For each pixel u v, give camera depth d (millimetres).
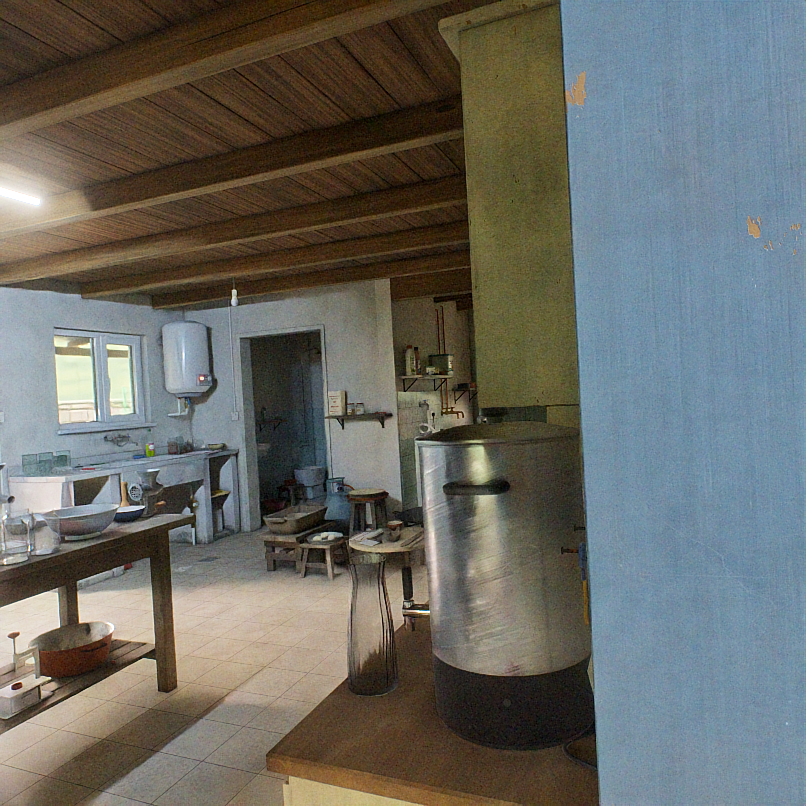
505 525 774
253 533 6228
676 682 351
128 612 4008
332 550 4581
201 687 2884
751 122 328
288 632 3511
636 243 352
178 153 2737
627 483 358
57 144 2574
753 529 334
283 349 8246
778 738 333
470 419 7822
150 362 6072
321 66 2083
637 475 355
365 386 5753
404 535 4694
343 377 5839
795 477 326
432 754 786
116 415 5728
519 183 1071
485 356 1104
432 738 822
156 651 2861
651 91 346
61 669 2594
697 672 347
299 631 3517
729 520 338
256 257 4657
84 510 2700
